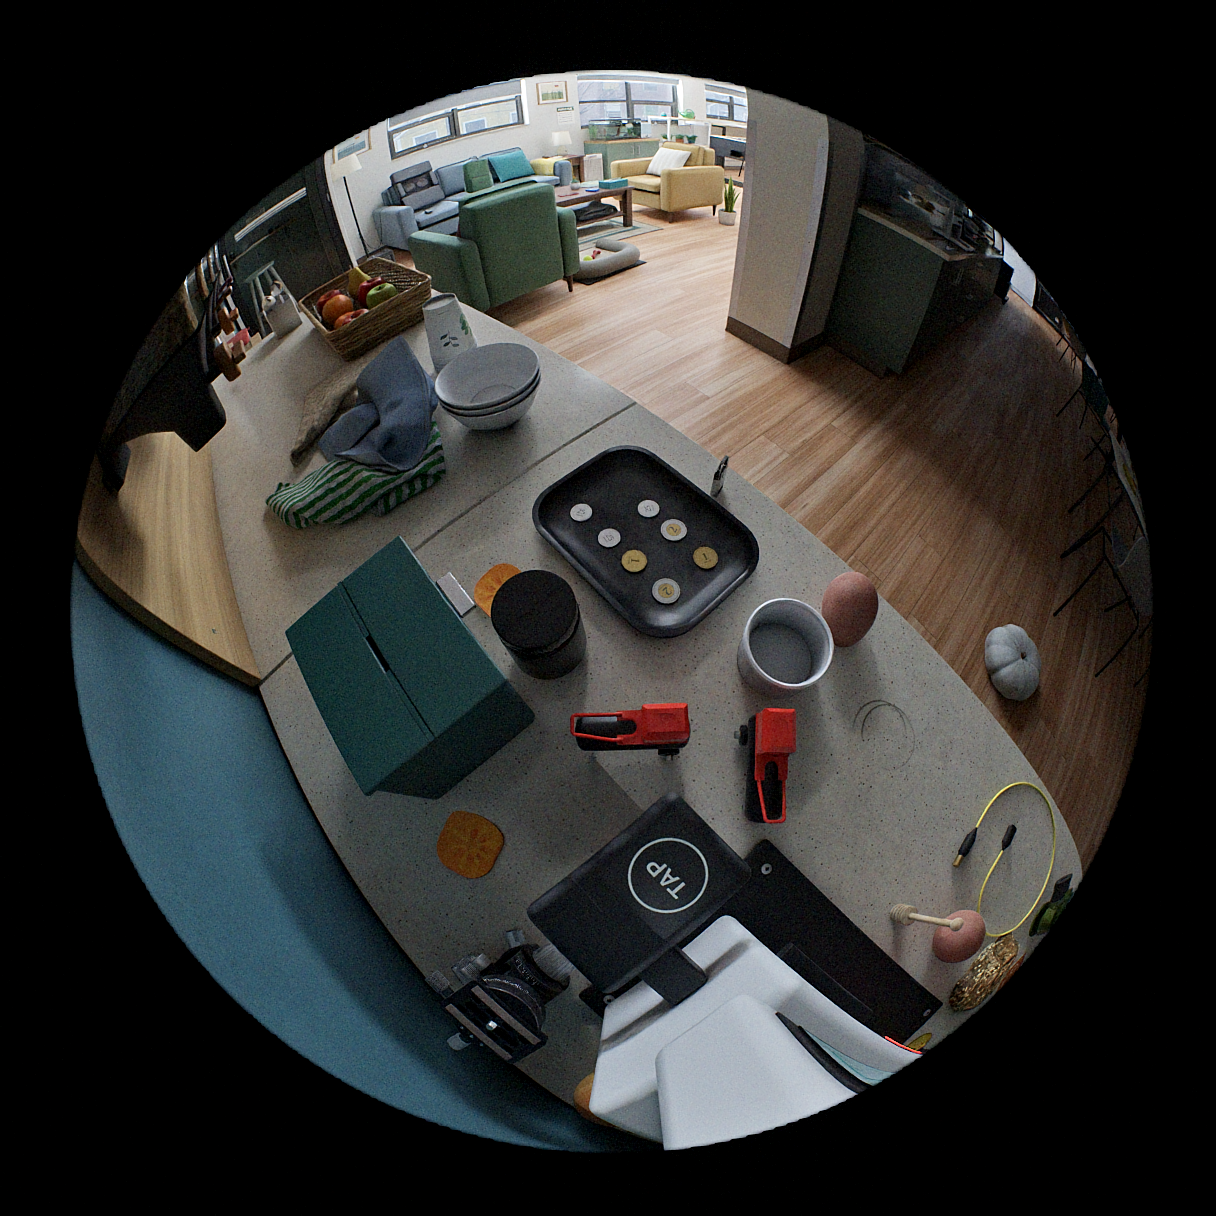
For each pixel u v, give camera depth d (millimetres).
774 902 329
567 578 482
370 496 504
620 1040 205
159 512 351
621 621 459
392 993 259
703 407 1875
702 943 291
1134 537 1531
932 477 1703
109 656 186
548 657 379
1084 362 1306
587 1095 211
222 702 351
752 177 1285
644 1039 190
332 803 385
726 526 490
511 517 519
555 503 513
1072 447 1900
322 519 506
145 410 221
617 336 2144
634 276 2490
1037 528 1586
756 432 1804
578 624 387
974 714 395
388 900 346
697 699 423
